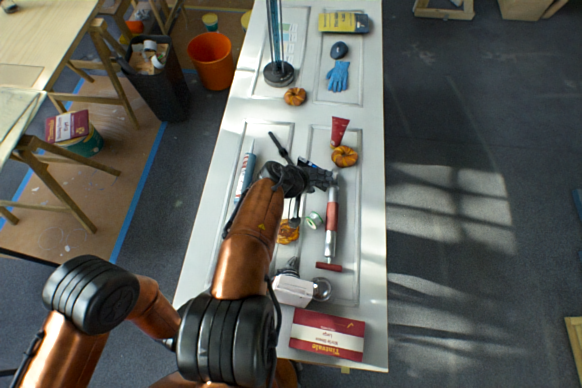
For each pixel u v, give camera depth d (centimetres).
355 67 149.3
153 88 196.7
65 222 197.2
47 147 152.4
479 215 195.5
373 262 107.4
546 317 168.7
